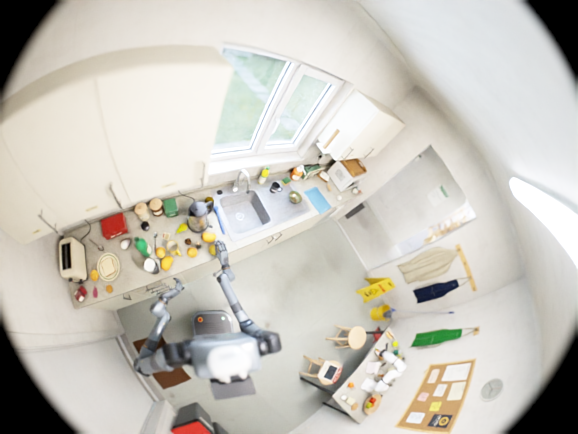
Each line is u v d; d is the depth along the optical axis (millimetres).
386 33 692
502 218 1097
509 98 188
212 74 415
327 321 2154
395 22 448
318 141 1753
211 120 576
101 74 186
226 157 1389
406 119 1822
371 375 1224
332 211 2442
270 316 1899
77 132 228
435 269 1865
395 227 3678
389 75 1224
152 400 669
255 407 1130
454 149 1463
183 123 510
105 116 279
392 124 1518
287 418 1130
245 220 1635
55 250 438
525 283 686
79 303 463
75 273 466
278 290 2128
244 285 1976
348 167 2134
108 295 643
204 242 1193
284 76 990
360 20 618
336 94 1341
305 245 2679
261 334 687
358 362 1929
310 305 2193
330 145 1594
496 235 1181
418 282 2190
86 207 428
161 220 1103
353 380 1143
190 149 633
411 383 1030
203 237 1158
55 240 462
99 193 448
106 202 508
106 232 772
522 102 133
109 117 293
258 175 1722
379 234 3699
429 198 2922
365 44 817
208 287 1768
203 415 755
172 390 887
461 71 378
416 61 796
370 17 571
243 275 2037
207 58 410
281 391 1368
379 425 676
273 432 936
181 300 1541
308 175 1983
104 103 248
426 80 1037
